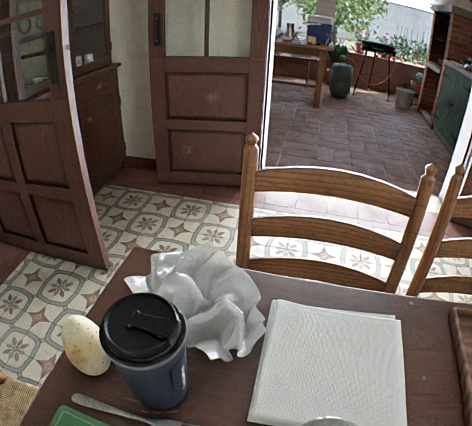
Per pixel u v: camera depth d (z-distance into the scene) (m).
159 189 2.226
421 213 0.663
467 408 0.346
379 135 3.294
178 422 0.357
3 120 1.179
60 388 0.372
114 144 2.216
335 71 4.160
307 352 0.446
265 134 2.296
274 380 0.407
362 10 7.547
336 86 4.253
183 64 1.813
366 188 0.687
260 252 1.765
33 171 1.310
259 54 1.765
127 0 1.768
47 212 1.438
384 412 0.366
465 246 0.725
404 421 0.353
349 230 0.743
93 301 1.425
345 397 0.388
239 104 1.949
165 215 1.991
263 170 0.711
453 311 0.486
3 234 1.628
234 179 2.247
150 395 0.334
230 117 2.002
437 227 0.711
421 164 2.798
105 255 1.543
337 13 7.989
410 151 3.021
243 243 0.796
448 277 0.776
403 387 0.395
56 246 1.563
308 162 2.653
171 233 1.857
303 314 0.501
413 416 0.361
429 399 0.380
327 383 0.407
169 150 2.162
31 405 0.340
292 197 2.215
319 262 0.802
